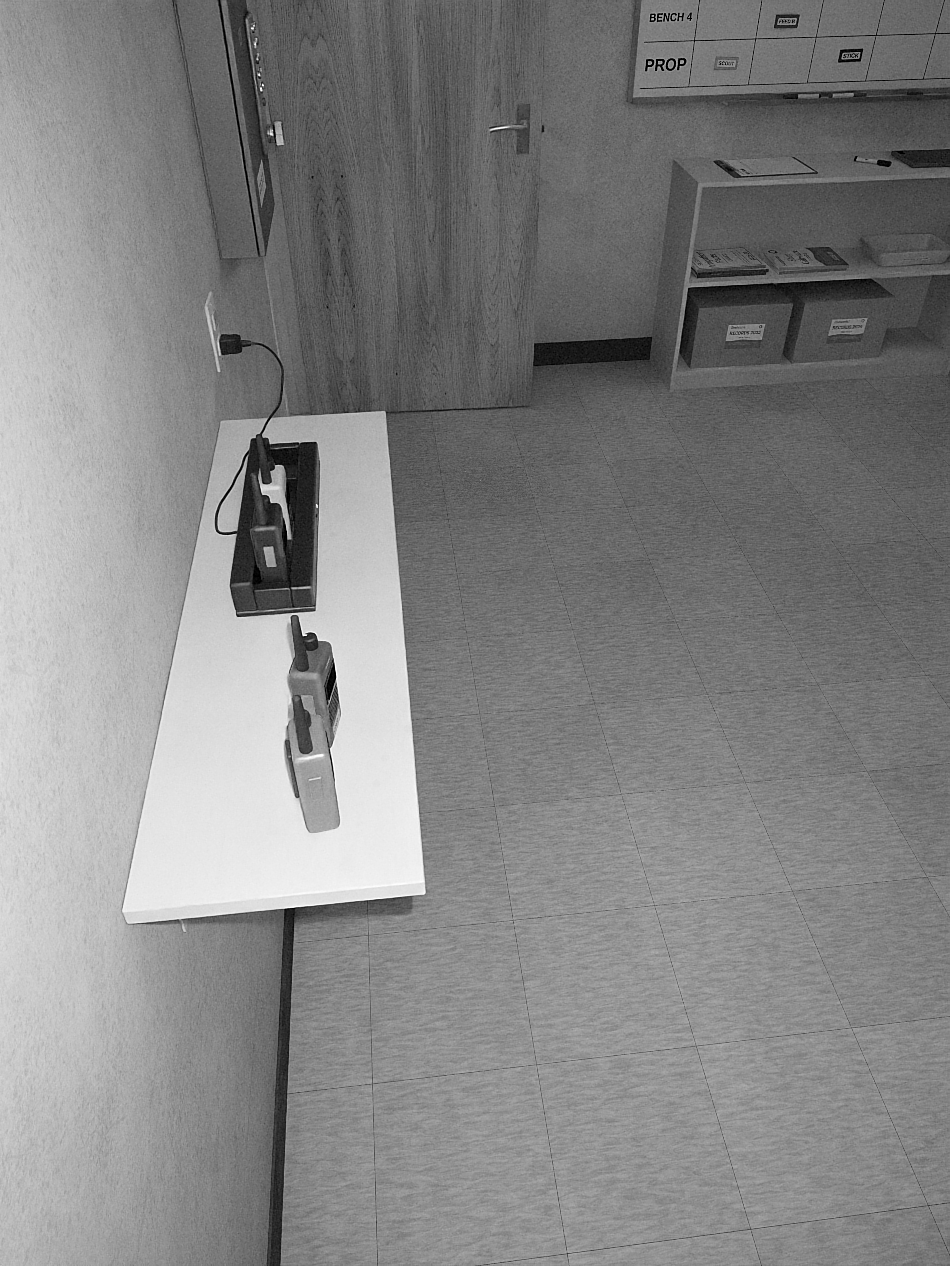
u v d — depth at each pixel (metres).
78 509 0.823
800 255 3.659
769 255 3.662
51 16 0.856
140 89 1.184
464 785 2.228
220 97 1.528
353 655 1.109
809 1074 1.702
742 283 3.534
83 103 0.935
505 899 1.988
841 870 2.037
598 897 1.990
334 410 3.644
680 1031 1.766
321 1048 1.746
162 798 0.946
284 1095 1.651
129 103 1.122
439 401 3.653
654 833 2.117
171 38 1.412
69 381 0.826
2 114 0.720
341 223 3.191
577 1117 1.648
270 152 3.071
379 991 1.832
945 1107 1.656
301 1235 1.513
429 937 1.921
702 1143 1.614
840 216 3.705
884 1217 1.526
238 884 0.867
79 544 0.819
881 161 3.408
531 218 3.228
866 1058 1.724
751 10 3.212
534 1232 1.513
